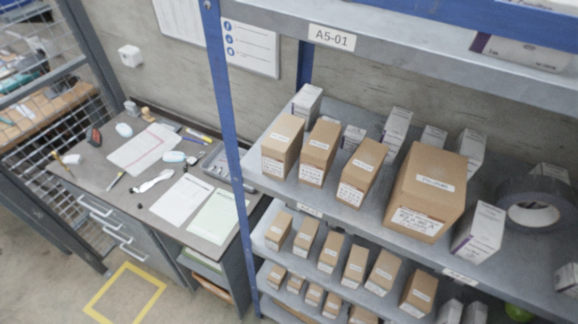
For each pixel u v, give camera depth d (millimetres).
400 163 765
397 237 633
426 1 305
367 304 929
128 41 1287
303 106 766
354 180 602
